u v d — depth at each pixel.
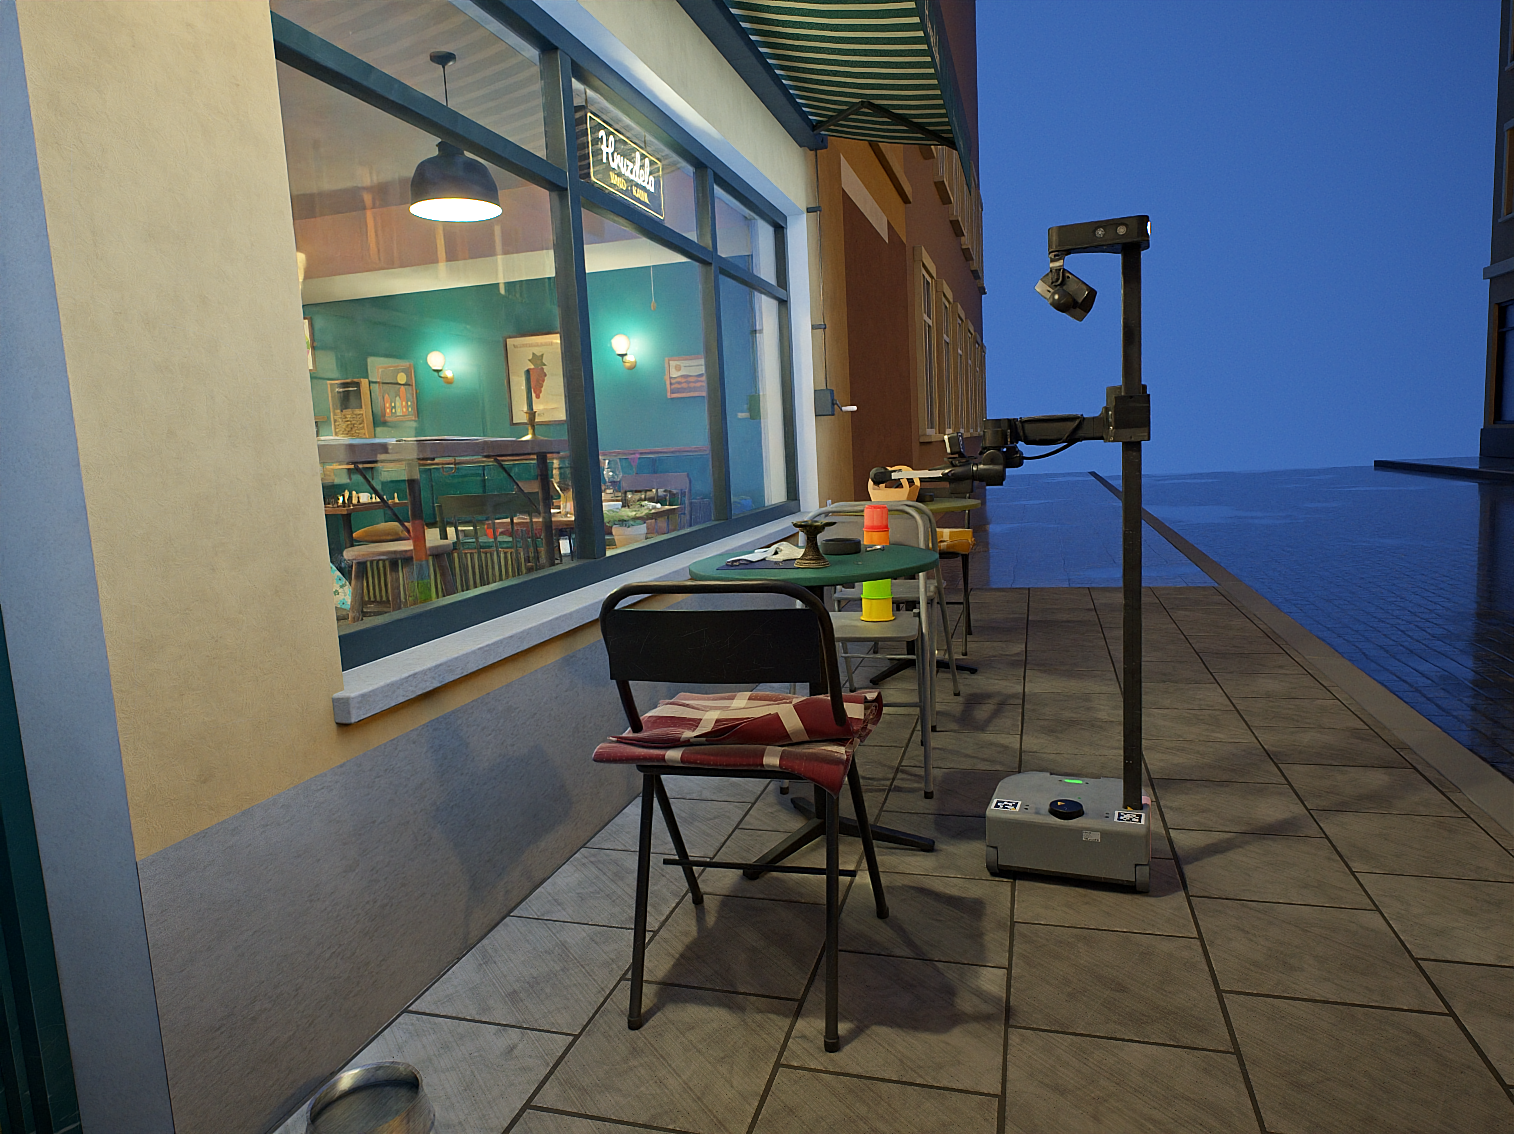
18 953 1.270
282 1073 1.471
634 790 2.757
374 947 1.677
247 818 1.413
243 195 1.422
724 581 1.504
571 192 2.654
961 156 4.037
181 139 1.320
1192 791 2.577
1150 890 2.041
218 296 1.376
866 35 3.349
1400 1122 1.338
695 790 2.778
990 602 5.584
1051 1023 1.603
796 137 4.658
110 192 1.217
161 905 1.273
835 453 5.566
